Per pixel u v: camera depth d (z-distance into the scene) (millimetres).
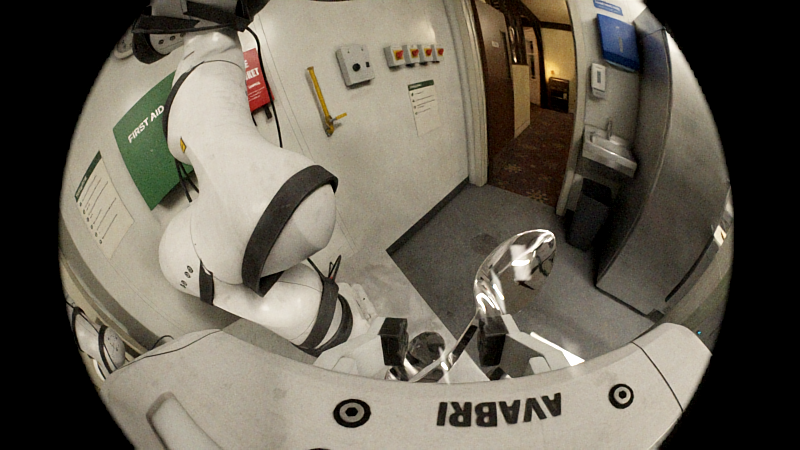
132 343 275
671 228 367
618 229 864
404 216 1677
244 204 124
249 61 505
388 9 776
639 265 631
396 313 432
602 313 873
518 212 1752
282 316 213
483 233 1681
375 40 862
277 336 438
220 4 57
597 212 996
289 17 508
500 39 1324
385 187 1413
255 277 138
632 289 716
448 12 1016
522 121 3041
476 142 1831
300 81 742
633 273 685
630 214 695
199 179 118
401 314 428
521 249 108
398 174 1450
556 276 1207
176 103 95
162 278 545
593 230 1090
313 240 155
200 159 111
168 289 578
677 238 335
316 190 152
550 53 3161
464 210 1943
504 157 2266
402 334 81
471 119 1709
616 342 687
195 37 73
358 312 359
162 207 492
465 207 1971
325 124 940
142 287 444
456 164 1935
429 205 1867
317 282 262
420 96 1278
